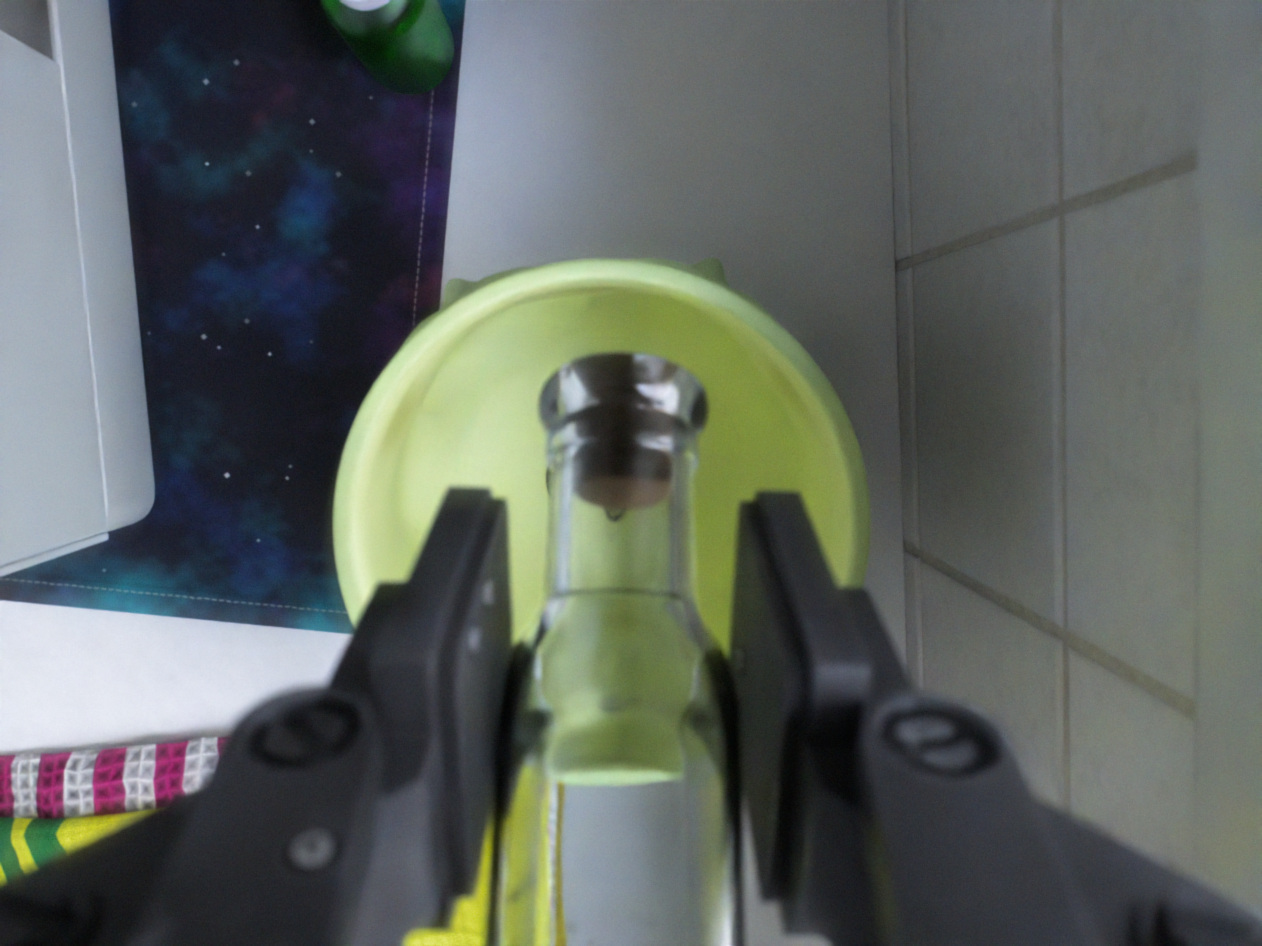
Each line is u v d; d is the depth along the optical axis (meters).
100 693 0.360
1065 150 0.221
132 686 0.360
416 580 0.091
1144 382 0.195
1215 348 0.127
